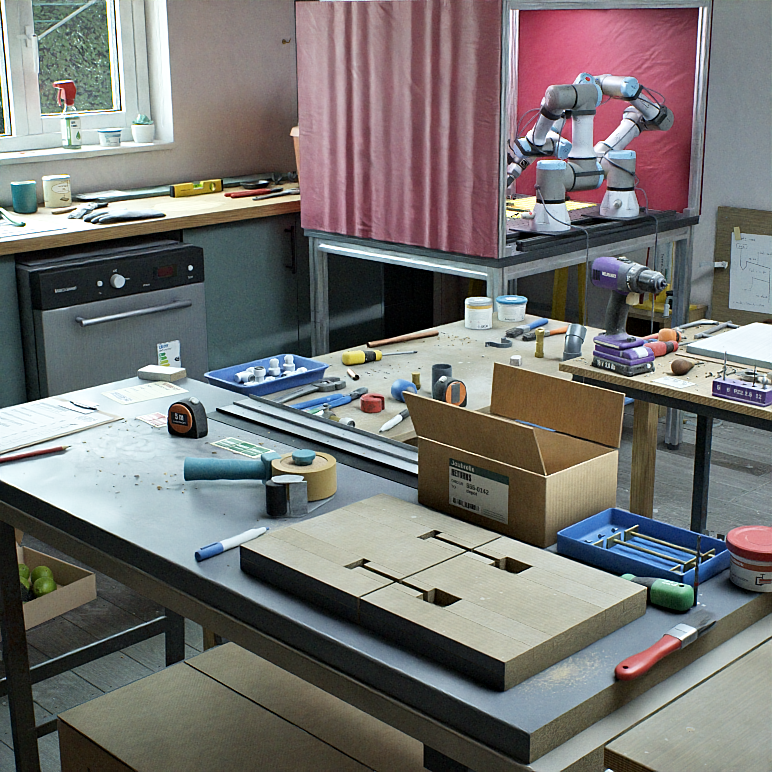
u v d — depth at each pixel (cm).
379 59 392.8
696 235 515.2
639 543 189.2
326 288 439.4
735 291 505.4
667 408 470.1
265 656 172.9
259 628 173.2
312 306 440.9
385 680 156.6
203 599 181.4
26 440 236.6
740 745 133.9
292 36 516.4
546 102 397.1
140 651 328.1
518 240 388.5
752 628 172.4
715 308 513.5
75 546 204.3
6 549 241.5
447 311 610.0
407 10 381.1
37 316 382.5
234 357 449.7
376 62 394.0
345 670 161.8
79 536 202.9
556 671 153.9
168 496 210.1
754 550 171.9
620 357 274.9
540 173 398.8
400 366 313.4
